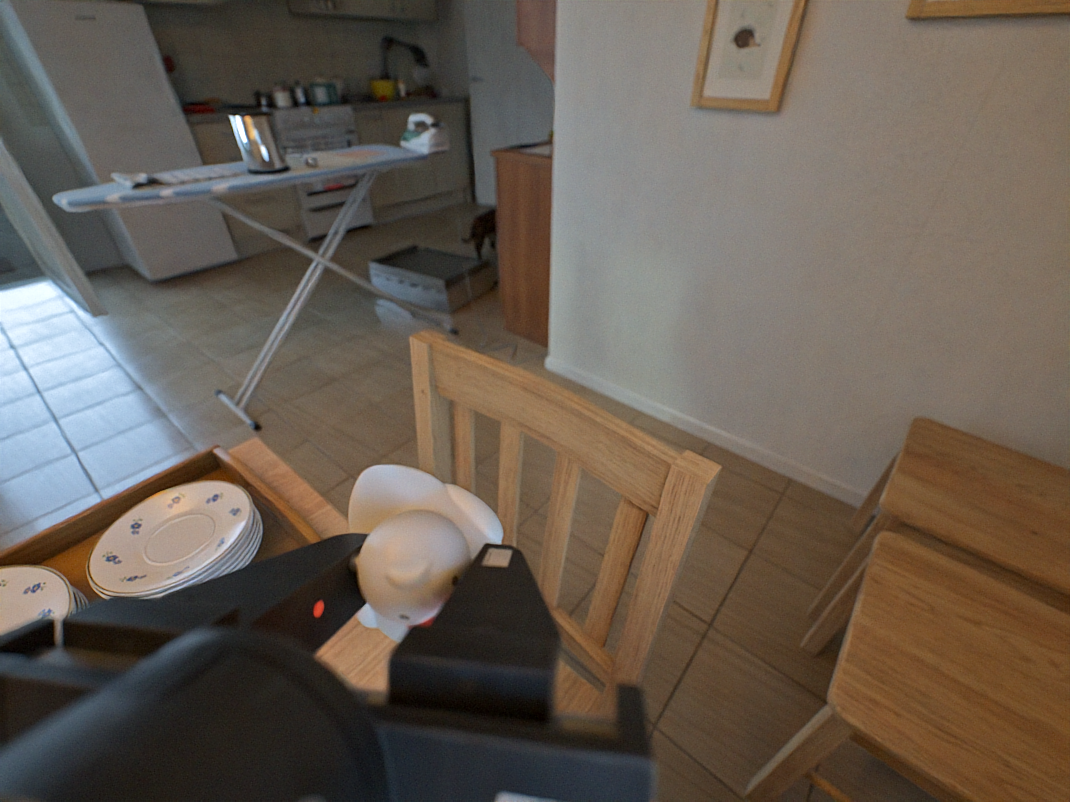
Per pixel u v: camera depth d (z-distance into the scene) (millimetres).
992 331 1145
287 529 543
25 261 3370
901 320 1255
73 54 2380
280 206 3455
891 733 649
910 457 1100
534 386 513
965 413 1259
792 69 1161
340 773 73
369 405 2005
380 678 427
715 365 1676
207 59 3253
